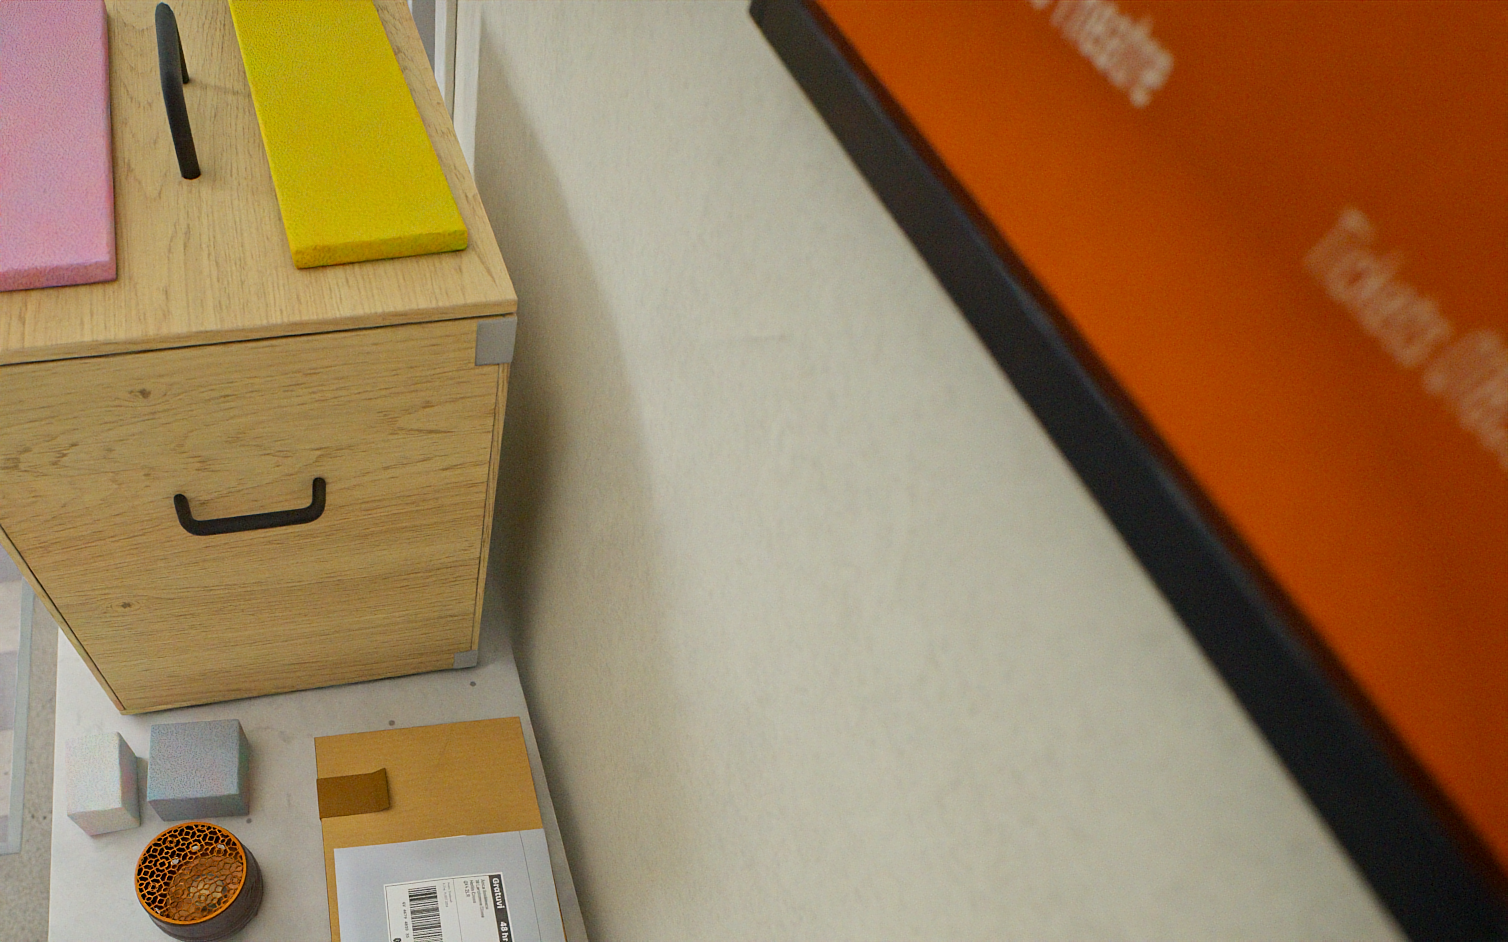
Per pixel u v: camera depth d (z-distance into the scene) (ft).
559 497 2.141
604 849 2.226
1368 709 0.469
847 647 1.013
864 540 0.950
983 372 0.748
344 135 1.704
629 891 2.059
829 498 1.004
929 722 0.889
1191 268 0.534
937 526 0.833
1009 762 0.787
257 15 1.925
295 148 1.679
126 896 2.371
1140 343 0.573
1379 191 0.437
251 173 1.707
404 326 1.552
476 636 2.563
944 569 0.833
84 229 1.545
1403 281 0.433
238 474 1.802
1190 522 0.539
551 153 1.802
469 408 1.752
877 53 0.774
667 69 1.238
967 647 0.818
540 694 2.700
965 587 0.809
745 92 1.048
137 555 1.973
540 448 2.250
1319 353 0.473
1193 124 0.520
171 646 2.326
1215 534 0.528
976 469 0.773
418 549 2.138
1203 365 0.535
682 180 1.244
